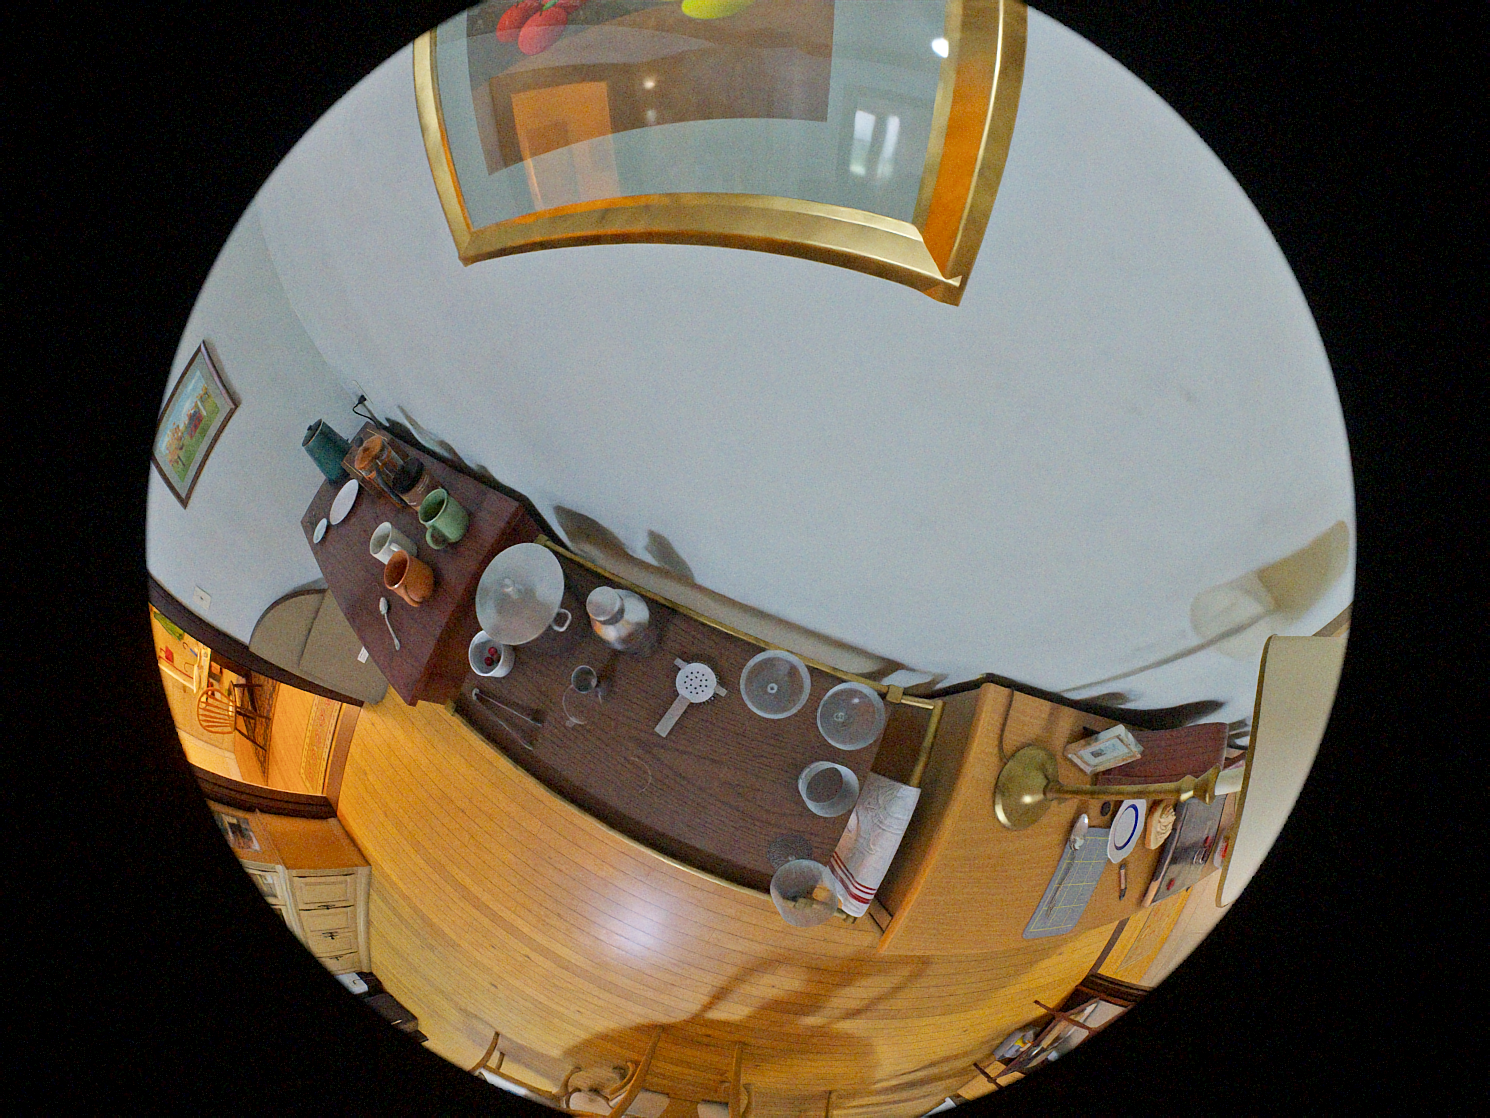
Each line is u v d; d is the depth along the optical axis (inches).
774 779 21.01
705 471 14.34
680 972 29.12
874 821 19.87
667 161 4.35
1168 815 9.69
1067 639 13.10
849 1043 17.34
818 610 22.27
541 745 21.28
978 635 16.53
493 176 4.61
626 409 12.80
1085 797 10.47
